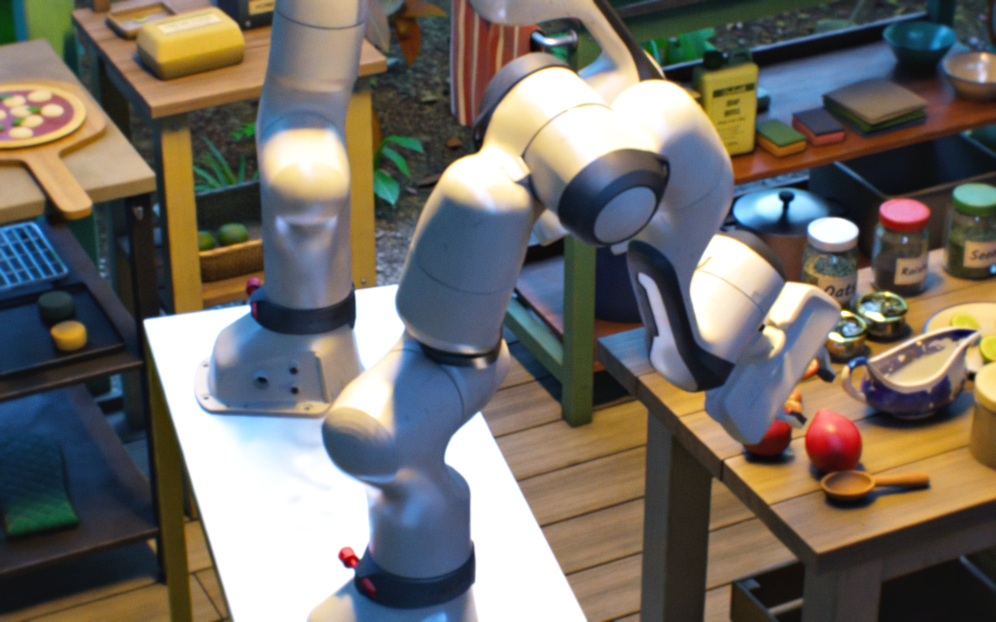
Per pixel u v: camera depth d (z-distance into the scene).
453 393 2.383
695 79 4.353
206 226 4.258
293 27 2.772
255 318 2.972
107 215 4.249
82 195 3.539
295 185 2.787
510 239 2.238
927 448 2.976
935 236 4.741
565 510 4.228
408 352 2.396
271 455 2.921
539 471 4.334
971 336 3.022
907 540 2.846
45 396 4.333
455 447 2.936
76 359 3.796
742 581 3.361
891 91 4.584
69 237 4.167
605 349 3.190
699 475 3.262
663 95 2.291
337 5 2.756
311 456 2.919
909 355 3.066
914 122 4.541
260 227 4.260
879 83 4.612
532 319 4.591
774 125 4.477
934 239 4.744
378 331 3.179
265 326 2.978
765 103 4.604
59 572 4.067
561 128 2.221
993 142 4.983
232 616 2.650
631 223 2.213
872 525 2.832
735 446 2.979
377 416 2.315
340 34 2.776
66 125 3.725
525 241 2.261
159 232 4.256
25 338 3.861
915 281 3.291
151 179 3.629
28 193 3.574
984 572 3.484
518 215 2.229
